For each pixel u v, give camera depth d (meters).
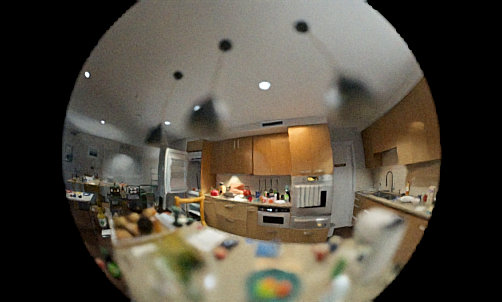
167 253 0.207
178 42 0.450
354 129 1.926
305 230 1.529
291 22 0.360
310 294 0.157
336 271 0.211
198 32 0.420
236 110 1.703
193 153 2.822
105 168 1.822
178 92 1.095
